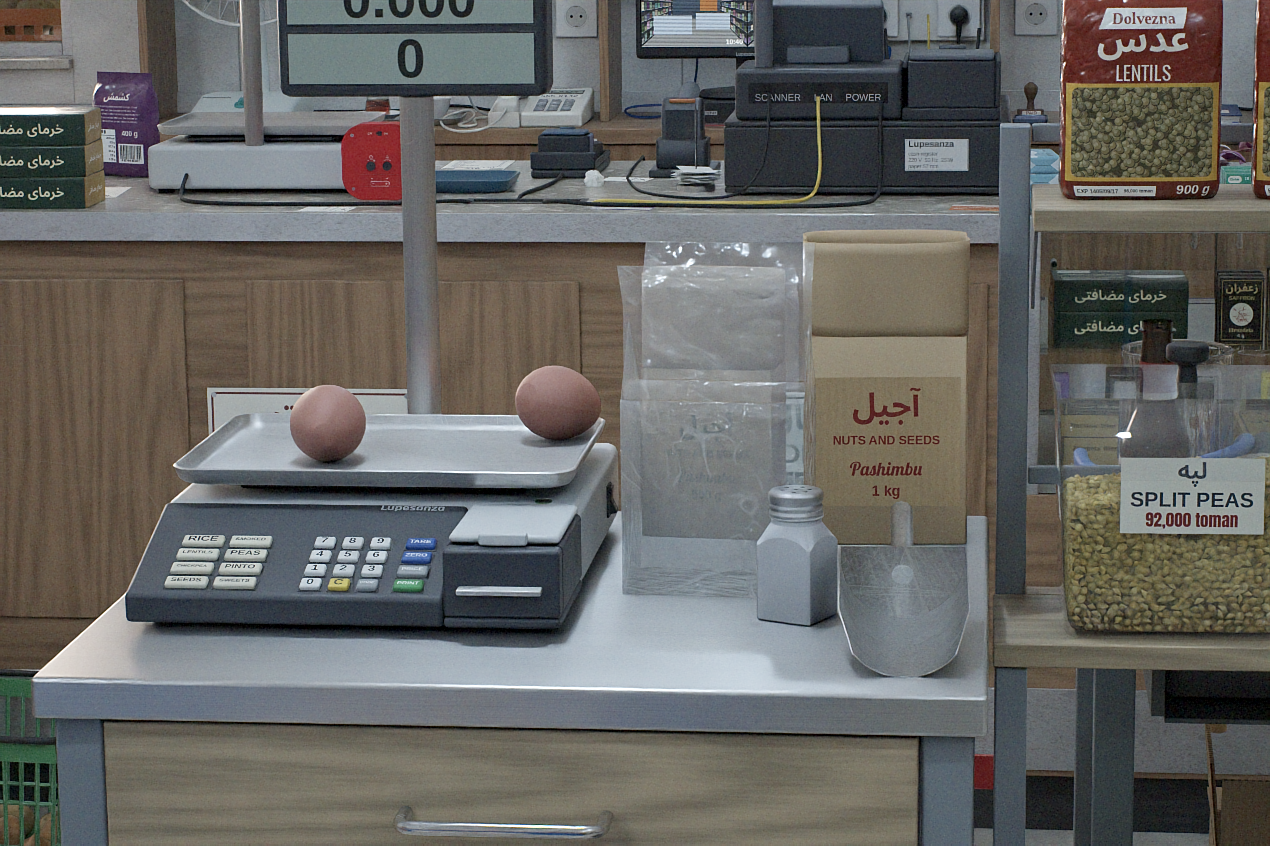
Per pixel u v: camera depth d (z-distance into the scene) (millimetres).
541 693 2120
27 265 4470
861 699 2095
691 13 5960
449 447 2487
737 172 4496
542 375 2484
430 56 2504
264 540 2314
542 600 2232
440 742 2147
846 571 2282
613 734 2132
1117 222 2394
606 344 4397
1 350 4492
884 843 2125
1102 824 2716
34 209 4452
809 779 2123
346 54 2511
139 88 4821
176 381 4472
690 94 4801
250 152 4581
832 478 2510
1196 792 4456
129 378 4479
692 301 2511
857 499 2512
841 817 2125
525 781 2146
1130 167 2435
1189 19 2413
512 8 2489
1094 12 2418
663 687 2115
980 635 2238
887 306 2481
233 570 2280
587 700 2117
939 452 2502
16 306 4477
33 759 4217
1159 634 2466
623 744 2133
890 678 2130
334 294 4421
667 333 2522
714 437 2529
